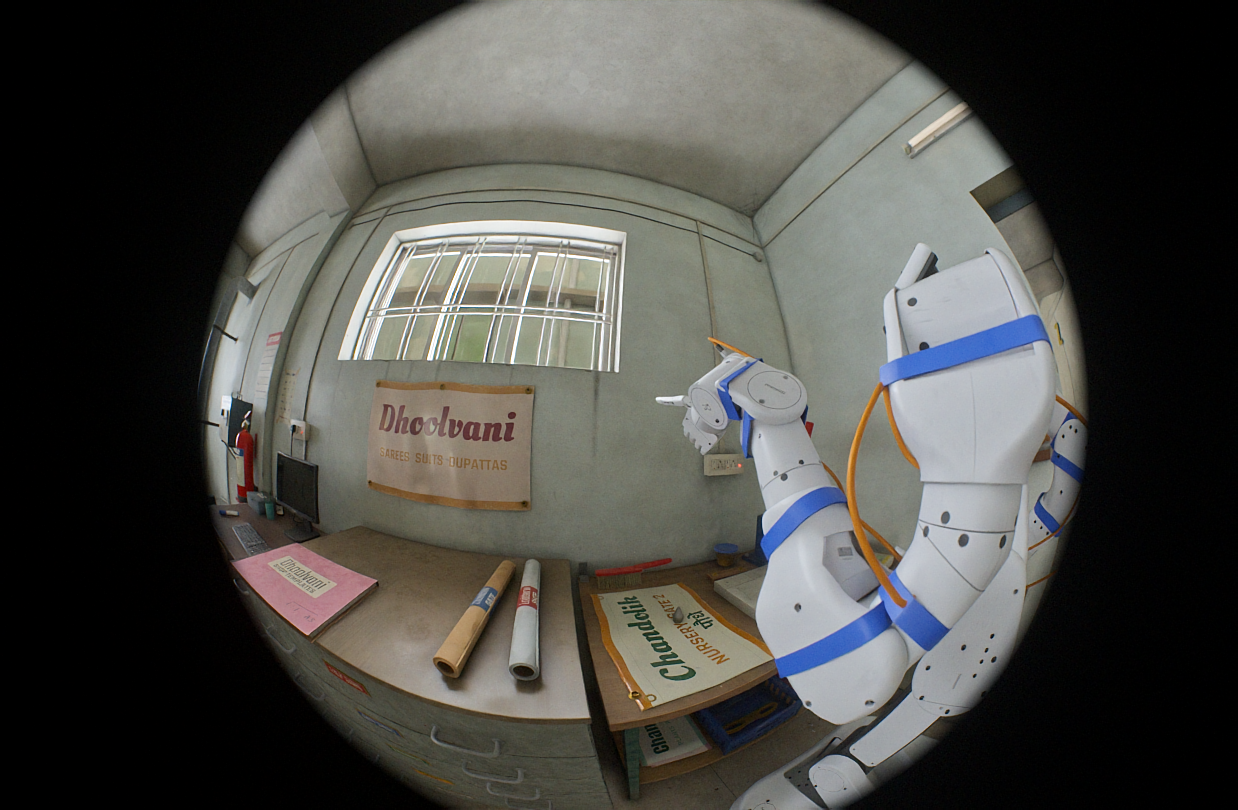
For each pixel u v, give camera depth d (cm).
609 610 55.6
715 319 113.7
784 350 127.8
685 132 86.7
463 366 77.2
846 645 7.2
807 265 109.4
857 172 57.2
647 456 92.9
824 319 103.4
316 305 47.0
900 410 10.8
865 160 48.6
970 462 5.1
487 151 81.9
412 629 20.7
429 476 66.1
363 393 59.8
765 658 30.8
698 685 26.7
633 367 97.4
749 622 45.8
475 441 74.2
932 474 8.0
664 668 32.6
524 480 77.6
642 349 99.9
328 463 47.3
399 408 64.6
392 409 63.7
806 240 106.2
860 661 5.6
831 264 93.3
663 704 22.6
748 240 139.1
